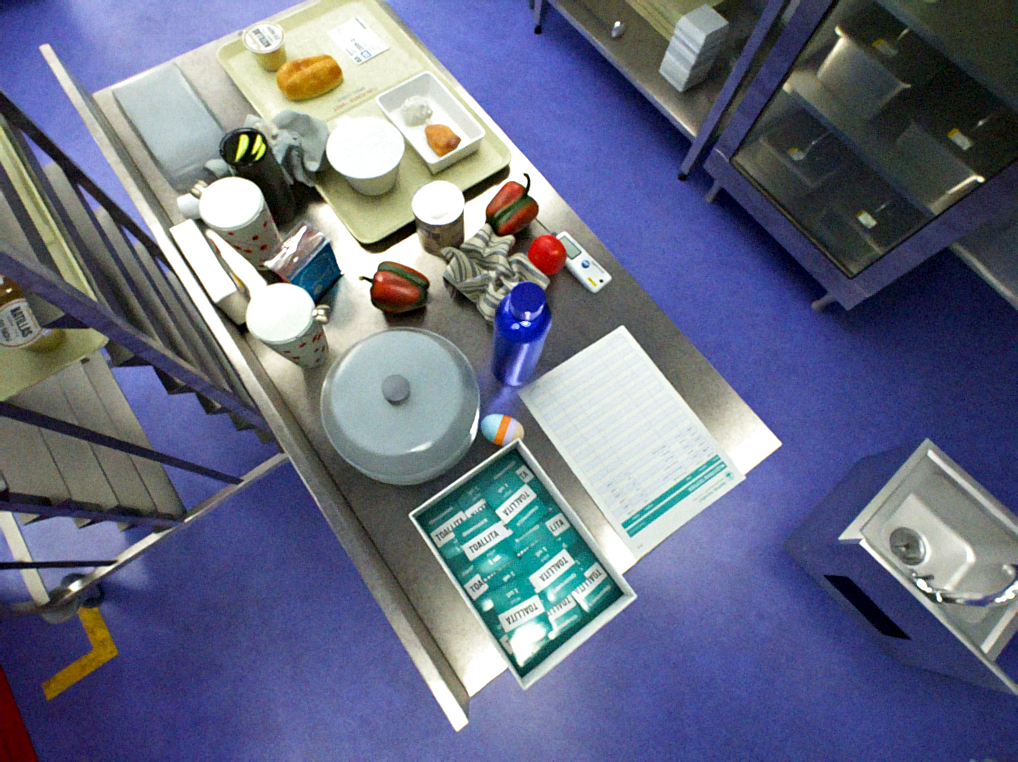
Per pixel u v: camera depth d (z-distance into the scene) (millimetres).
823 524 1517
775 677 1496
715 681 1487
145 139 918
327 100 954
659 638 1517
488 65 2193
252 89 956
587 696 1464
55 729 1395
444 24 2258
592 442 772
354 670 1464
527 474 695
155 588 1513
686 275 1905
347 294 836
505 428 728
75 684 1430
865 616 1556
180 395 1697
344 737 1412
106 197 1098
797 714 1468
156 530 1308
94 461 1092
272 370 791
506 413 783
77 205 975
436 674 581
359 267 852
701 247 1945
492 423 733
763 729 1453
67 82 826
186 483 1609
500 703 1451
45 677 1432
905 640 1408
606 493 749
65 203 975
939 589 1266
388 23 1006
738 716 1461
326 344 774
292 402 776
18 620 1474
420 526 659
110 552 1539
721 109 1703
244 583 1525
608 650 1503
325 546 1565
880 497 1418
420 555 715
